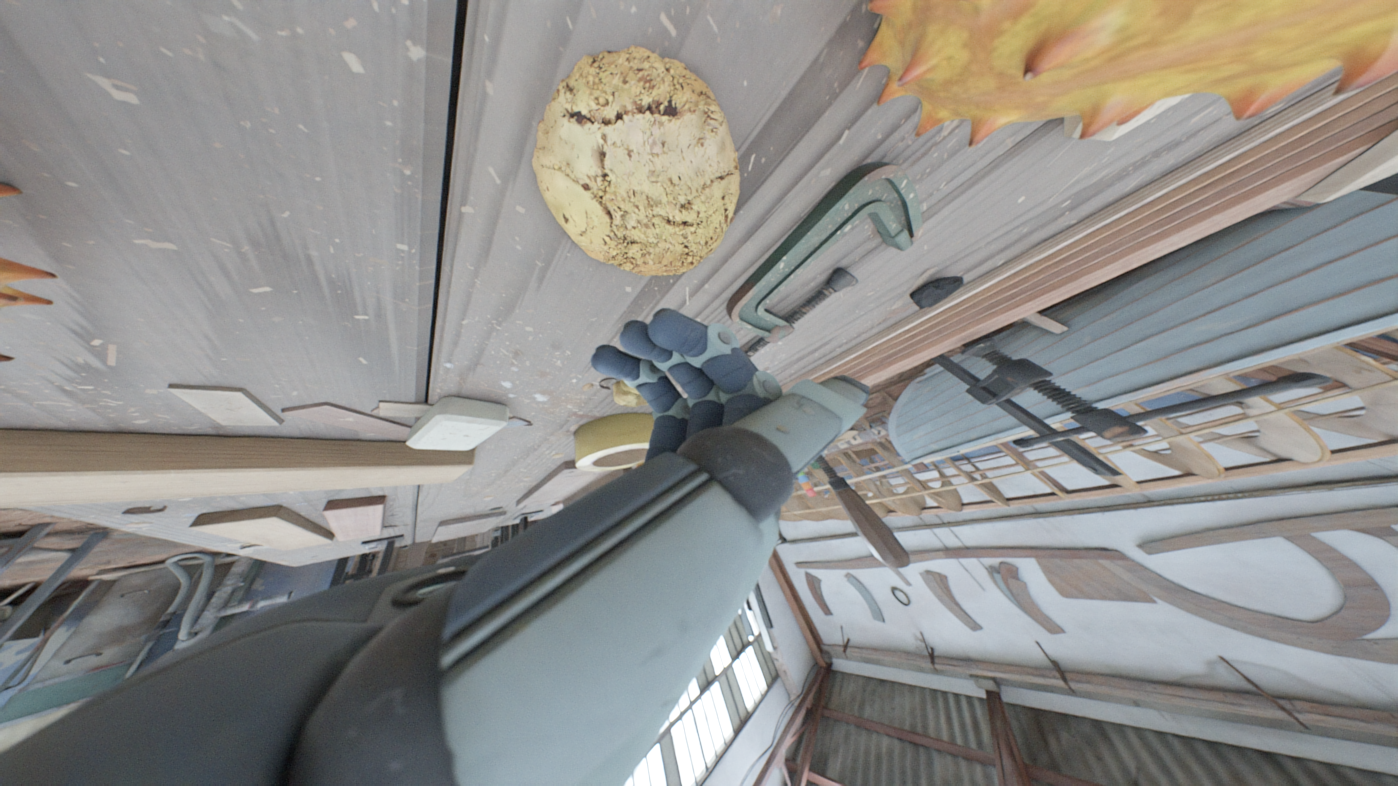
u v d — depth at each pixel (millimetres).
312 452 173
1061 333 1266
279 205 76
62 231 70
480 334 136
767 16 68
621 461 324
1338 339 709
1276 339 788
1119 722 3367
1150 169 151
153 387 116
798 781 3946
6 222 66
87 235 72
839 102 87
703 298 153
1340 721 2478
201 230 76
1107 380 1071
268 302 98
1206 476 2091
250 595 2540
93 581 2190
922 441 1867
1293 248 803
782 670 5219
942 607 4661
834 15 70
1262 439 1960
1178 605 3232
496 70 65
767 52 73
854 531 5826
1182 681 3145
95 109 56
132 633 1979
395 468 199
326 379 136
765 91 80
